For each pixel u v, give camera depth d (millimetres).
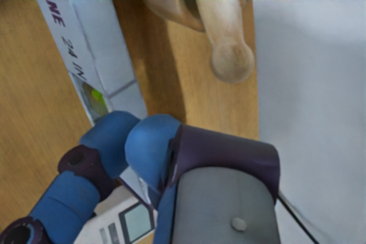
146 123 98
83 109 278
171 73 314
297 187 446
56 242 101
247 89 388
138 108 226
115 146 121
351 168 346
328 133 352
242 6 238
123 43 199
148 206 277
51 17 215
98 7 182
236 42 199
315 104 348
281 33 340
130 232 330
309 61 327
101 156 119
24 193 280
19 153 263
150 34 284
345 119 323
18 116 250
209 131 60
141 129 97
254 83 391
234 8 205
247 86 386
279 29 340
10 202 277
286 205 470
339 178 369
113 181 124
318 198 418
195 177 51
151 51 291
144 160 94
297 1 303
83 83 259
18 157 264
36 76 245
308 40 315
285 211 500
